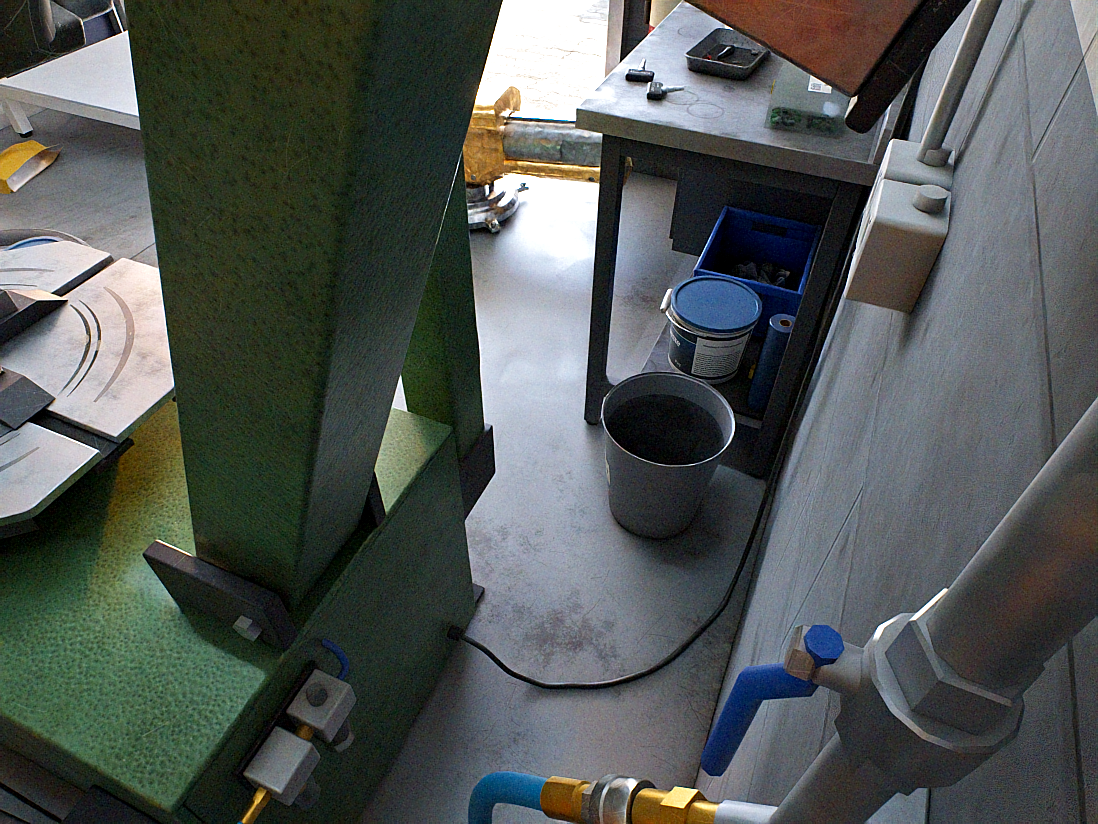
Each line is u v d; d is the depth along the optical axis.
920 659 0.148
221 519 0.754
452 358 1.113
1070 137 0.300
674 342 1.794
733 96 1.376
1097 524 0.106
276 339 0.492
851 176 1.215
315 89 0.340
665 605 1.571
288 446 0.587
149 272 1.221
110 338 1.098
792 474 1.347
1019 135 0.392
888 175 0.585
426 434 1.106
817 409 1.240
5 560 0.943
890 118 1.170
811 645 0.167
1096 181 0.253
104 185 2.847
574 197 2.810
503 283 2.405
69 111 2.895
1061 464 0.110
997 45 0.563
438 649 1.372
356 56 0.320
